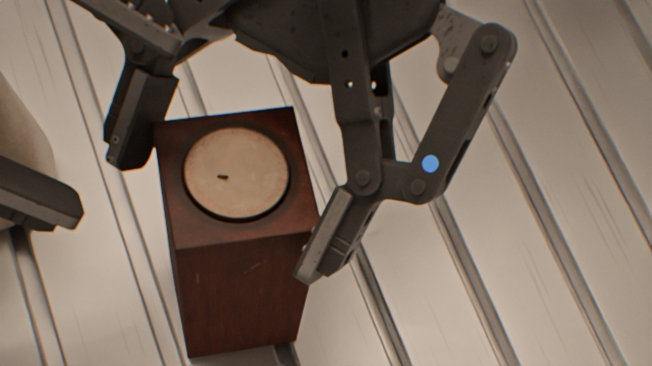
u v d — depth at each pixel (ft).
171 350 1.370
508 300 1.421
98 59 1.495
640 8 1.665
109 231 1.386
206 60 1.519
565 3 1.650
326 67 0.895
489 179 1.498
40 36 1.498
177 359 1.366
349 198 0.928
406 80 1.551
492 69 0.838
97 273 1.359
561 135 1.546
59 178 1.409
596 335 1.461
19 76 1.466
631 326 1.429
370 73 0.955
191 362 1.325
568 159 1.530
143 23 0.835
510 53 0.857
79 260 1.363
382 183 0.919
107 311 1.339
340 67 0.870
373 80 0.956
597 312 1.436
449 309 1.404
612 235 1.486
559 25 1.631
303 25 0.890
